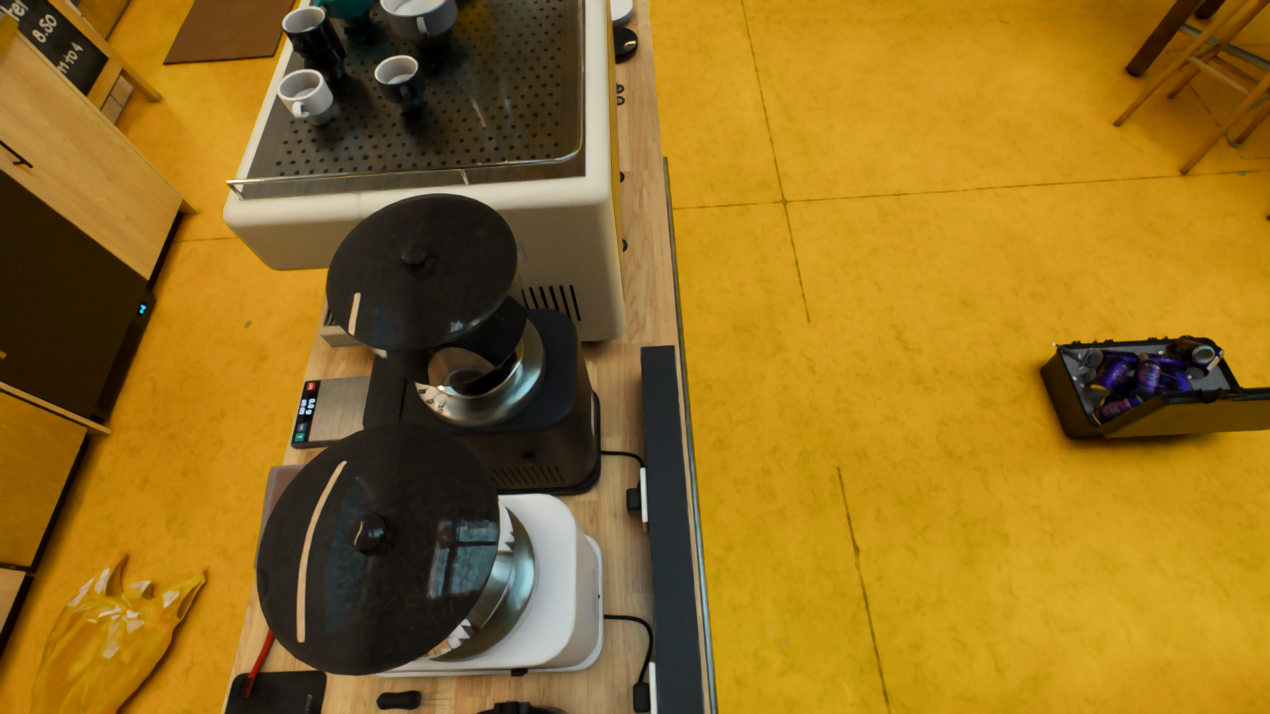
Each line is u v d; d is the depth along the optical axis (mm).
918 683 1671
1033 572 1788
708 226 2478
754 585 1815
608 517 1029
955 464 1954
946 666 1687
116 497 2064
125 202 2293
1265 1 2229
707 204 2535
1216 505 1849
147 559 1957
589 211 789
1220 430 1772
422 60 905
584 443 909
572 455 896
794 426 2047
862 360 2150
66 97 2078
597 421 1078
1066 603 1744
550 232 824
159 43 3301
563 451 865
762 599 1796
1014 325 2182
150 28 3374
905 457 1975
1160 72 2754
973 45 2914
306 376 1195
